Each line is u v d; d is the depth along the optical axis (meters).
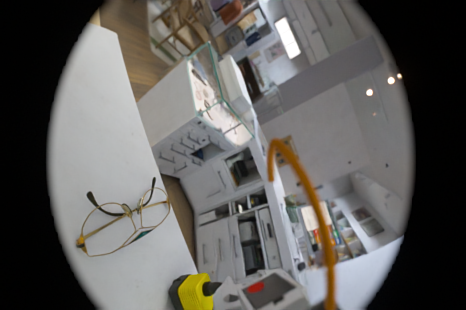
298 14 5.534
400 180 2.890
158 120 1.110
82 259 0.143
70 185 0.157
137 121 0.279
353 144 2.611
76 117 0.183
